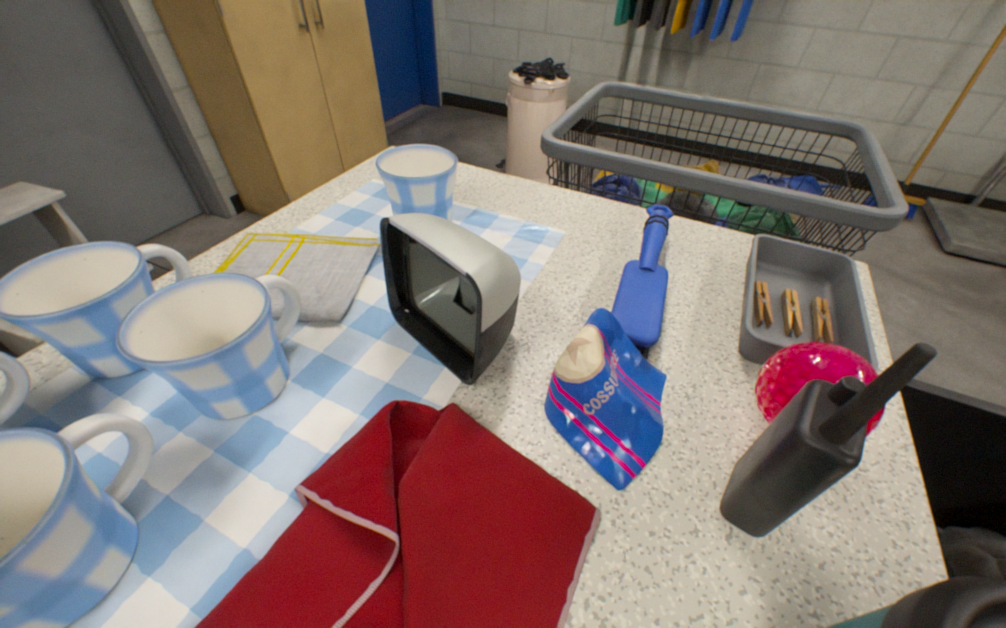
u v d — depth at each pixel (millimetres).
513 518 296
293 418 351
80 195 1754
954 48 2186
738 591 273
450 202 546
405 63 3251
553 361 408
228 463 320
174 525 287
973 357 1686
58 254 361
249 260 495
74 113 1656
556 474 326
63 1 1533
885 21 2231
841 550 294
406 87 3350
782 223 950
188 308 346
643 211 623
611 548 289
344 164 2308
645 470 331
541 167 2446
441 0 3112
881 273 2076
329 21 1940
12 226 1602
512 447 341
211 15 1553
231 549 278
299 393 369
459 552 276
